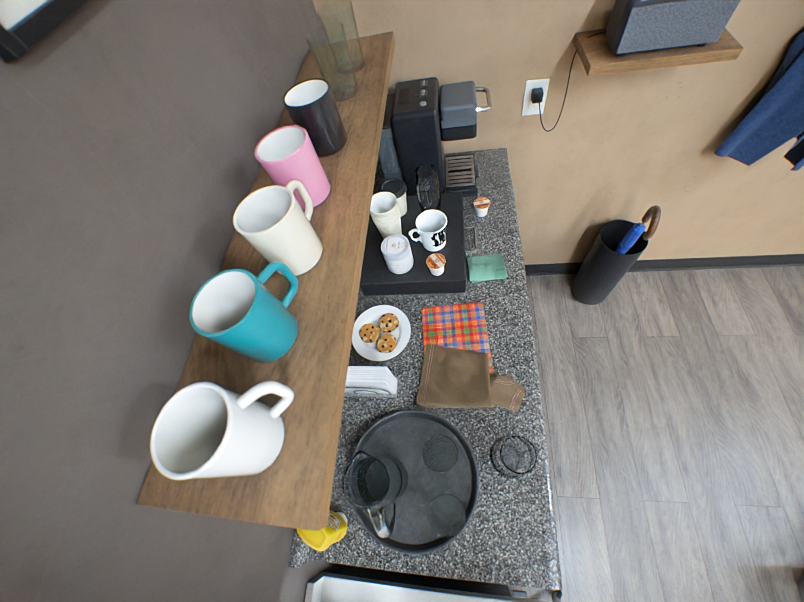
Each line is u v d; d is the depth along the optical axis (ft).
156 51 1.230
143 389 1.165
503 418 2.466
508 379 2.545
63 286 0.924
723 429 4.511
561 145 3.748
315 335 1.294
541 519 2.120
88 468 0.971
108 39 1.050
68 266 0.938
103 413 1.023
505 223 3.312
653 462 4.500
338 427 1.171
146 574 1.135
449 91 2.869
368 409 2.690
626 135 3.561
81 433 0.957
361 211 1.566
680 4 2.112
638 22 2.226
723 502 4.134
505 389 2.526
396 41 2.902
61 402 0.909
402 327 2.925
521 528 2.121
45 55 0.879
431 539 2.175
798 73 2.643
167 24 1.278
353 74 2.217
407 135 2.935
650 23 2.225
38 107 0.865
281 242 1.242
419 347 2.862
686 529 4.084
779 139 3.063
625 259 4.475
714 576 3.819
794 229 4.649
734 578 3.774
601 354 5.332
